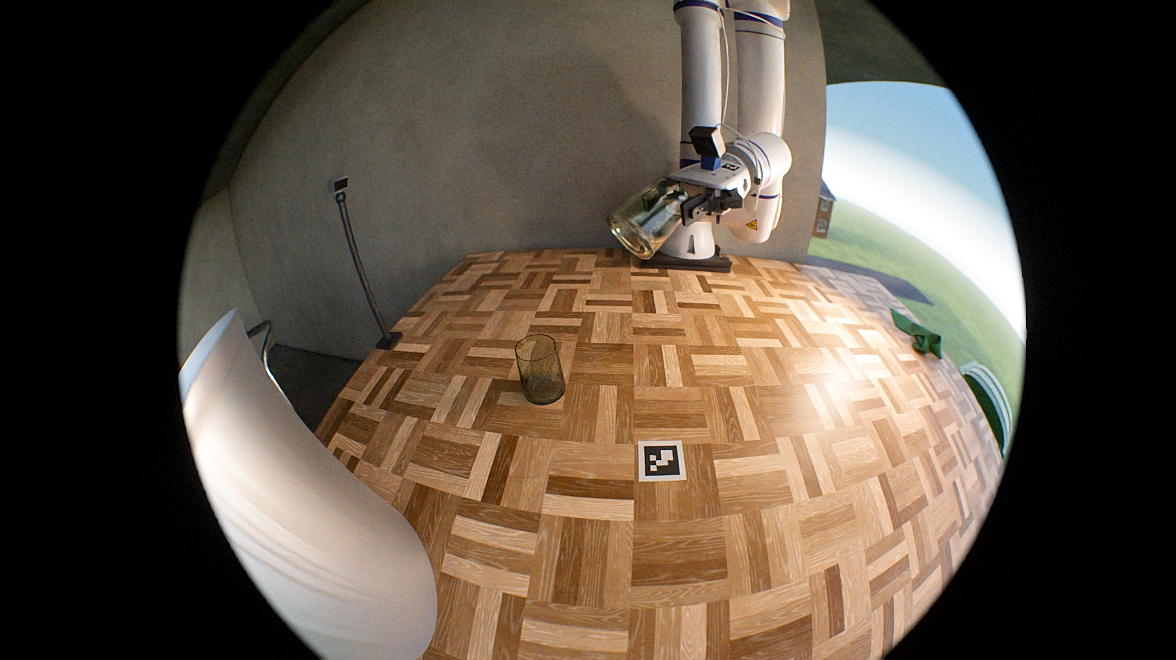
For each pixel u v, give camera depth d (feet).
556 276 2.680
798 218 2.901
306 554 0.197
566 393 1.511
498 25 1.728
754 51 1.042
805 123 2.120
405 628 0.355
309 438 0.449
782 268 2.914
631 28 1.789
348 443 1.116
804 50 1.441
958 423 0.782
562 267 2.850
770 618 0.512
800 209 2.823
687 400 1.444
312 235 3.480
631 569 0.788
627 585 0.736
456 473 1.095
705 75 1.209
